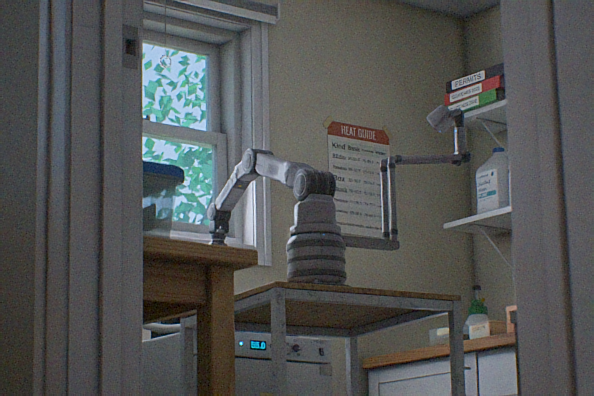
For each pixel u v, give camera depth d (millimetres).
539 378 1568
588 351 1005
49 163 2439
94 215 2412
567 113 1045
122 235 2436
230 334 2972
